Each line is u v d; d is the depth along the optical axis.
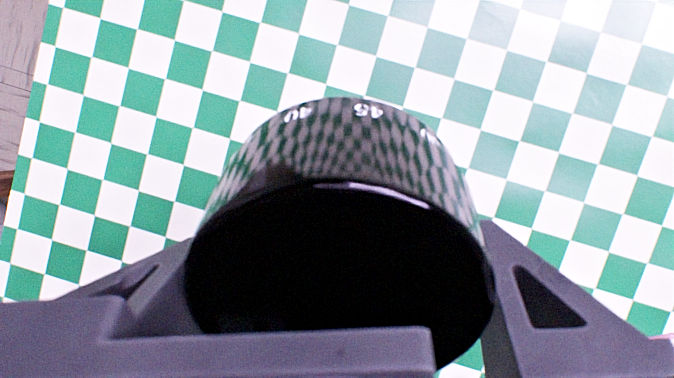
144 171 0.233
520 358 0.096
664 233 0.221
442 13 0.216
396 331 0.076
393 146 0.099
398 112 0.118
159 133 0.231
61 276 0.243
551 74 0.216
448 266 0.096
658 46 0.212
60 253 0.241
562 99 0.217
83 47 0.228
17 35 1.038
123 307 0.087
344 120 0.105
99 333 0.081
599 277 0.225
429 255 0.095
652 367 0.092
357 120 0.105
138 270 0.115
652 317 0.226
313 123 0.105
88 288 0.105
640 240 0.222
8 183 0.900
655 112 0.215
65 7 0.227
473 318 0.106
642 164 0.218
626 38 0.213
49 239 0.241
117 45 0.227
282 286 0.103
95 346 0.080
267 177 0.092
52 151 0.235
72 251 0.241
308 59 0.222
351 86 0.223
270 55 0.223
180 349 0.078
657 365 0.093
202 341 0.078
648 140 0.217
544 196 0.223
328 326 0.110
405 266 0.097
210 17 0.223
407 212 0.088
